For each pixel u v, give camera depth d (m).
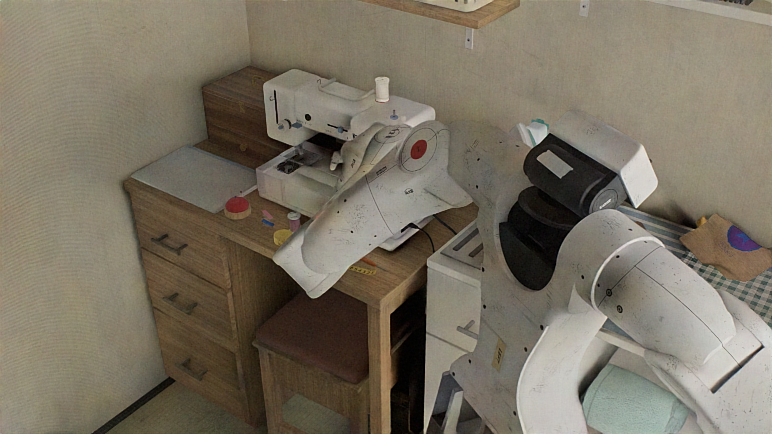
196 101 2.296
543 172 0.996
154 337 2.464
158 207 2.115
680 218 1.809
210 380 2.355
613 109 1.790
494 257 1.073
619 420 1.714
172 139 2.271
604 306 0.907
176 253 2.080
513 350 1.065
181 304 2.263
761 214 1.695
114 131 2.107
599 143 0.975
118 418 2.430
